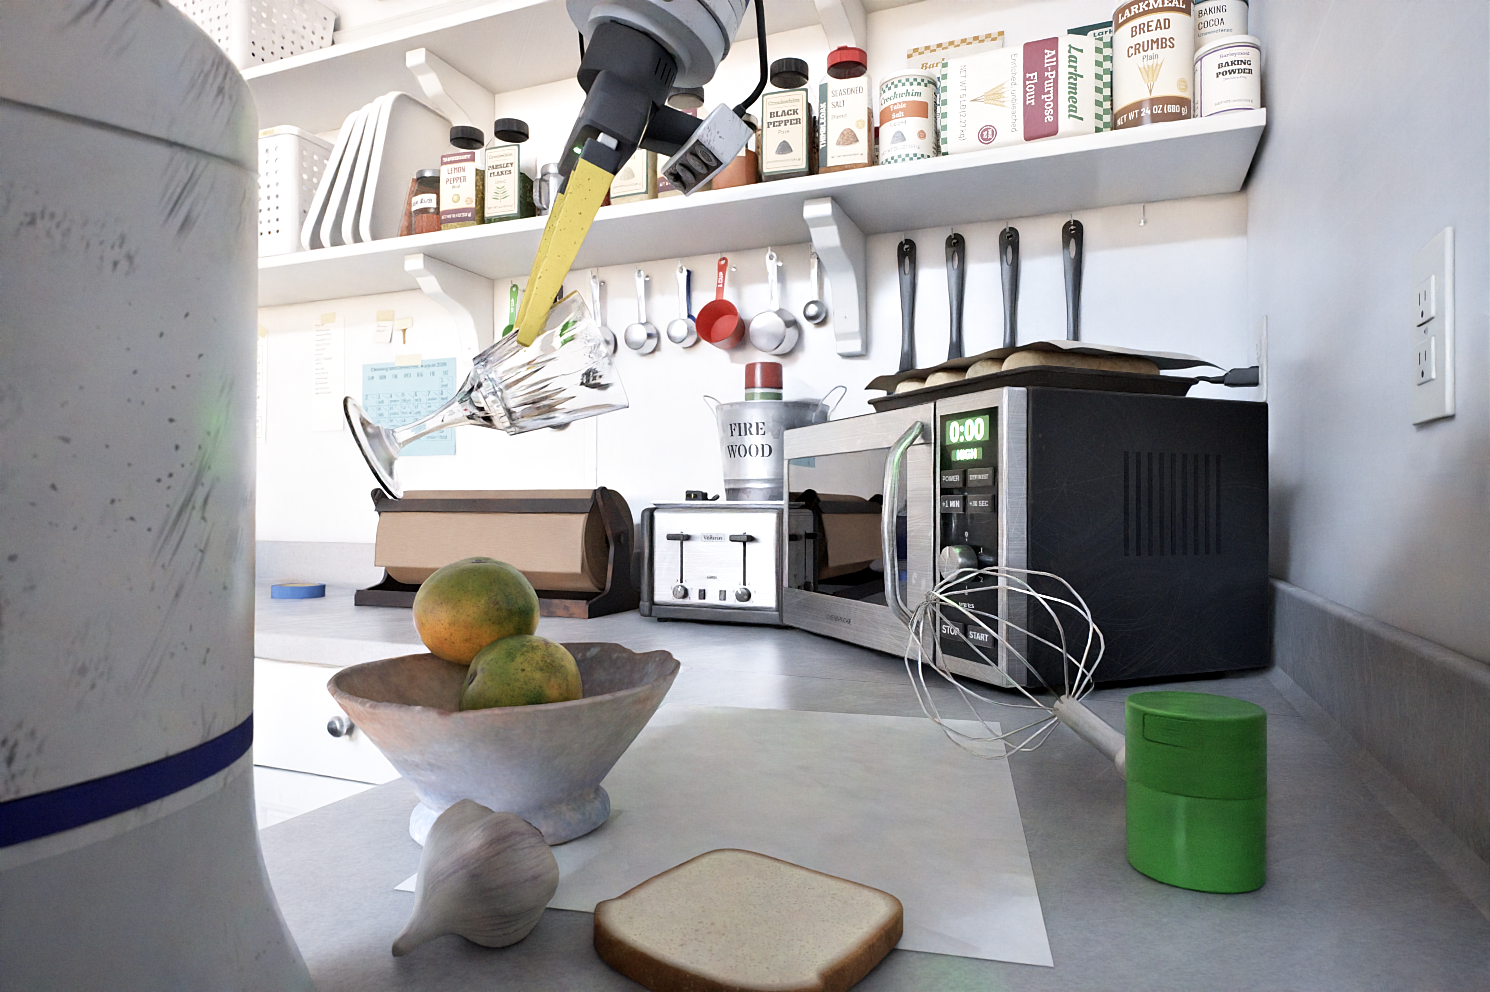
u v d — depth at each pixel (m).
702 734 0.716
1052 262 1.477
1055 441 0.867
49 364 0.168
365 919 0.393
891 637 1.029
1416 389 0.584
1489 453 0.483
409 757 0.453
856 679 0.955
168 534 0.191
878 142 1.487
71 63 0.171
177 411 0.193
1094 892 0.424
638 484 1.777
